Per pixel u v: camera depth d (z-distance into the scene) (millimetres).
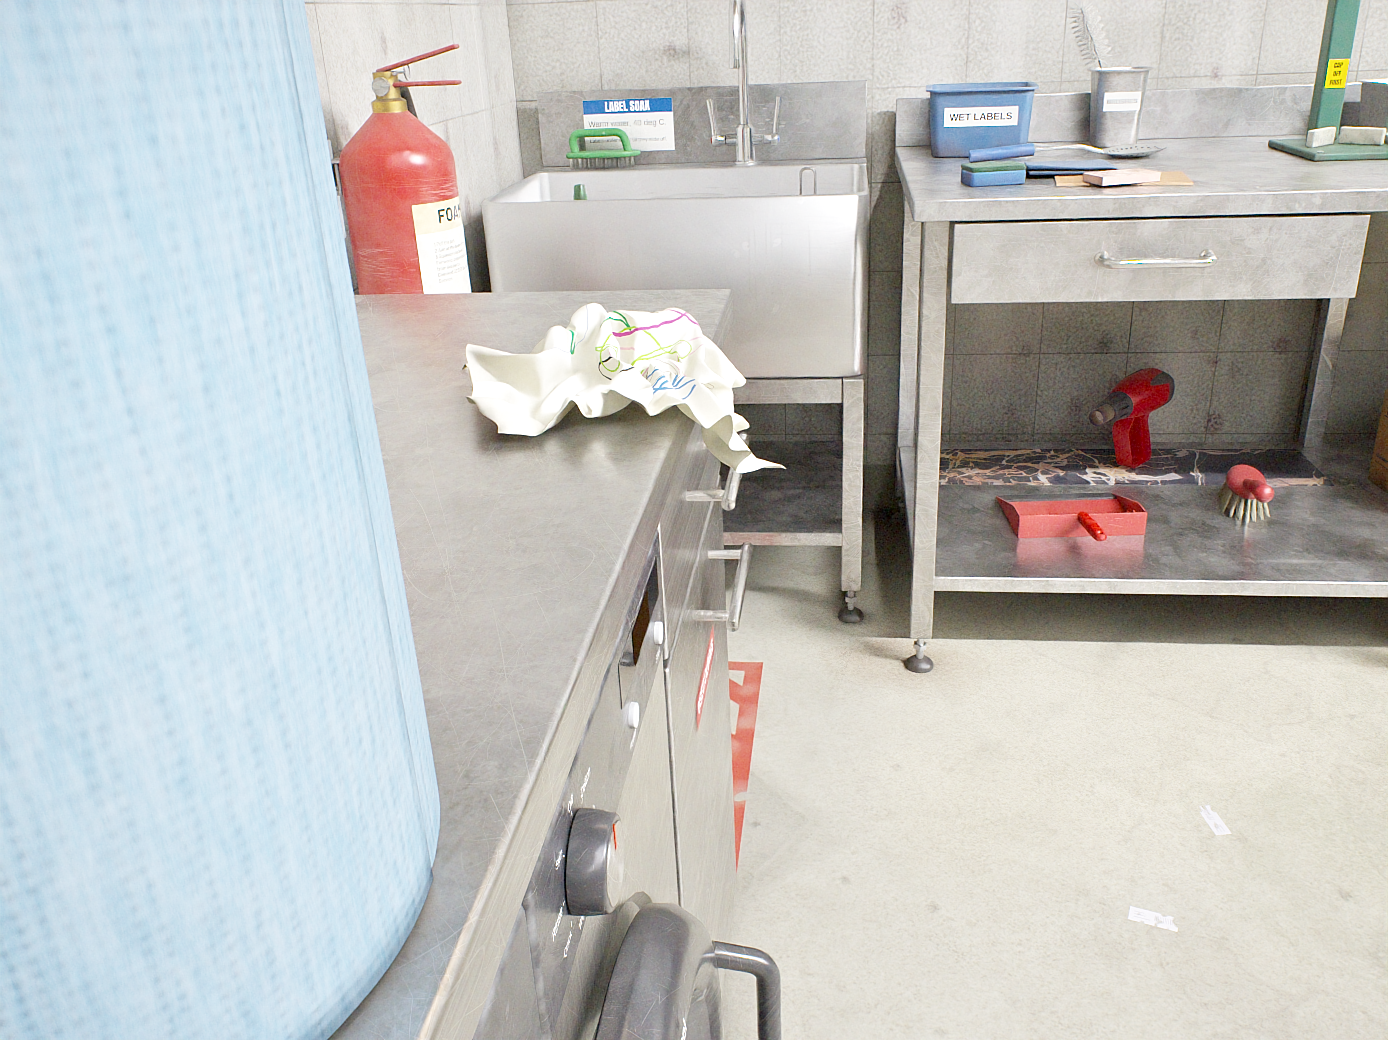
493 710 481
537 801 441
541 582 588
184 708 264
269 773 290
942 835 1752
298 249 284
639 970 657
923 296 1900
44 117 215
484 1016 432
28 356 221
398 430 820
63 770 246
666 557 886
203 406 256
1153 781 1851
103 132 225
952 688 2127
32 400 224
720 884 1306
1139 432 2518
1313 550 2142
